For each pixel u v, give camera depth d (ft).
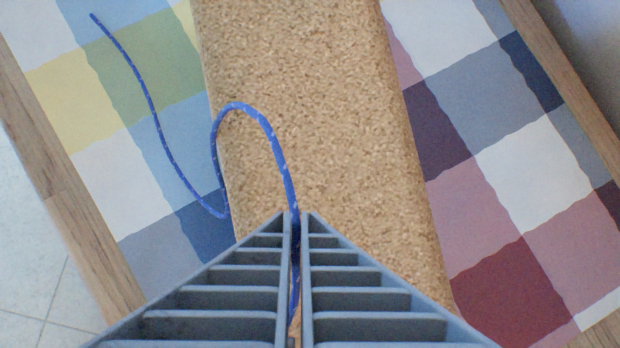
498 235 1.109
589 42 1.195
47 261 3.538
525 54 1.187
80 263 1.016
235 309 0.354
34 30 1.073
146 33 1.097
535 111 1.165
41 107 1.054
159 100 1.074
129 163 1.050
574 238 1.128
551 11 1.252
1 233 3.533
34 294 3.496
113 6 1.097
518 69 1.177
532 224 1.122
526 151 1.147
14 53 1.061
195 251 1.032
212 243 1.038
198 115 1.082
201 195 1.052
